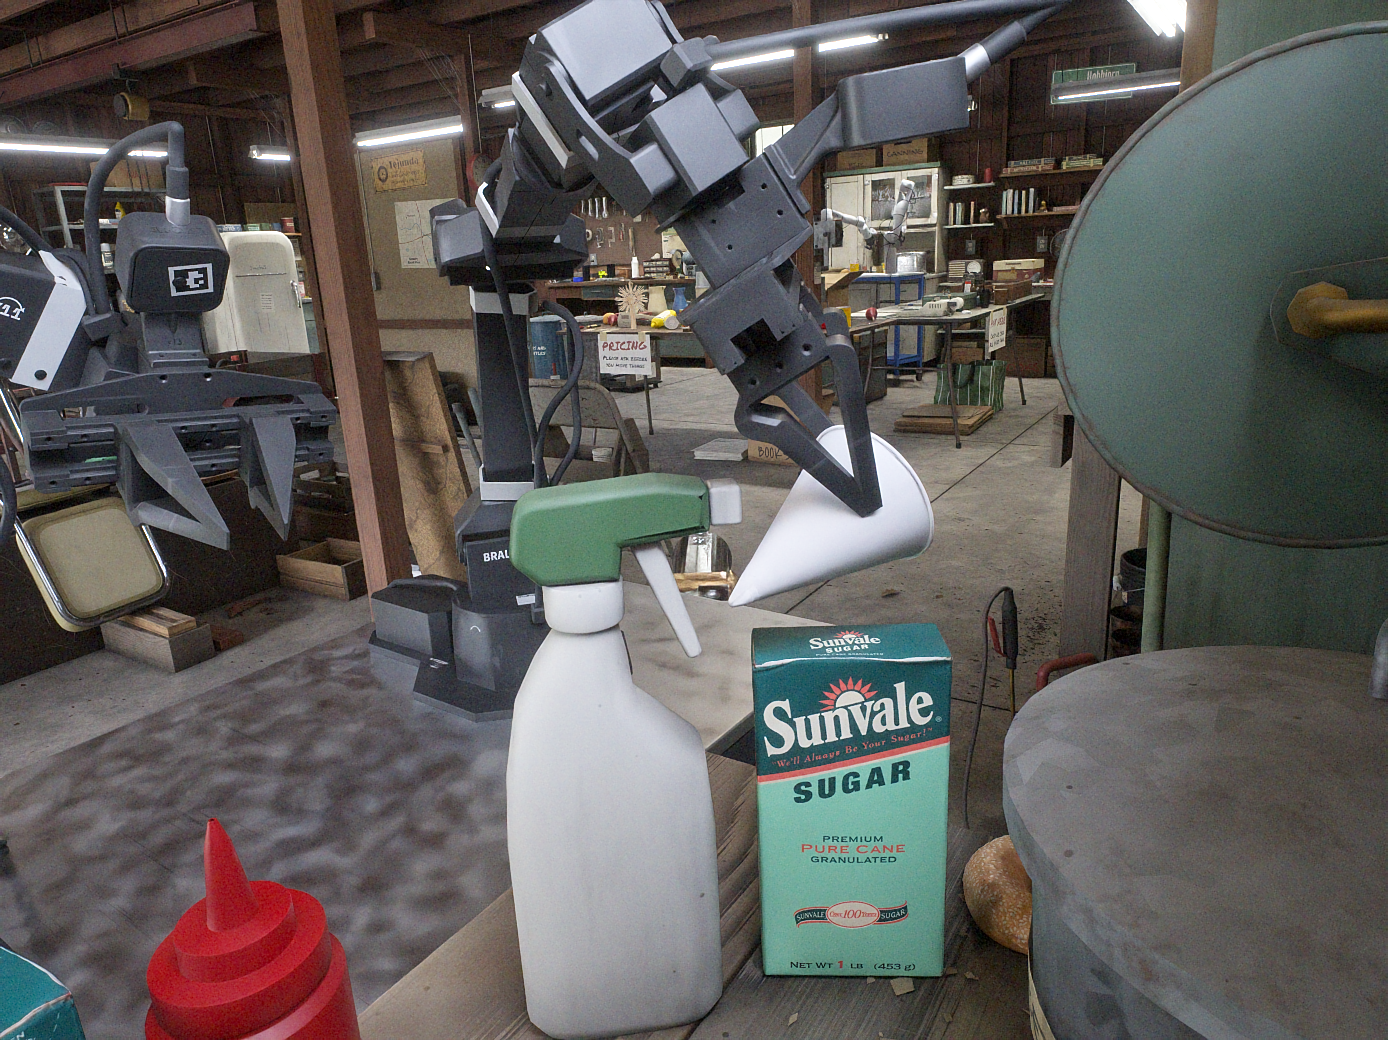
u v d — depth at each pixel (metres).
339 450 6.095
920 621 2.911
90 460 3.139
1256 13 1.021
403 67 7.630
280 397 6.017
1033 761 0.321
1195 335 0.649
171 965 0.262
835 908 0.447
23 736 2.482
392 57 6.857
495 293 0.713
